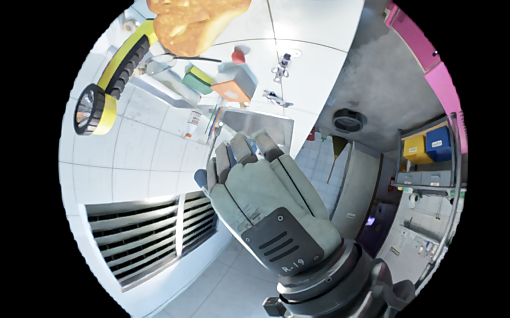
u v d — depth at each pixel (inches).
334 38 3.01
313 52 4.44
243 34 4.22
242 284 41.06
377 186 71.75
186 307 15.13
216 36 3.08
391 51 9.81
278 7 2.22
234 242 78.68
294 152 37.61
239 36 4.39
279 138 33.68
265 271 55.54
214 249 51.91
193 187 29.47
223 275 43.78
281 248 2.02
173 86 9.25
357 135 68.63
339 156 88.16
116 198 8.67
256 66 6.98
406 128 31.31
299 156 94.91
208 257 46.11
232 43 4.99
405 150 31.66
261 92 10.46
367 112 42.17
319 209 2.36
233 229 2.52
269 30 3.74
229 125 28.80
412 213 25.91
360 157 75.78
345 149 87.50
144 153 13.96
